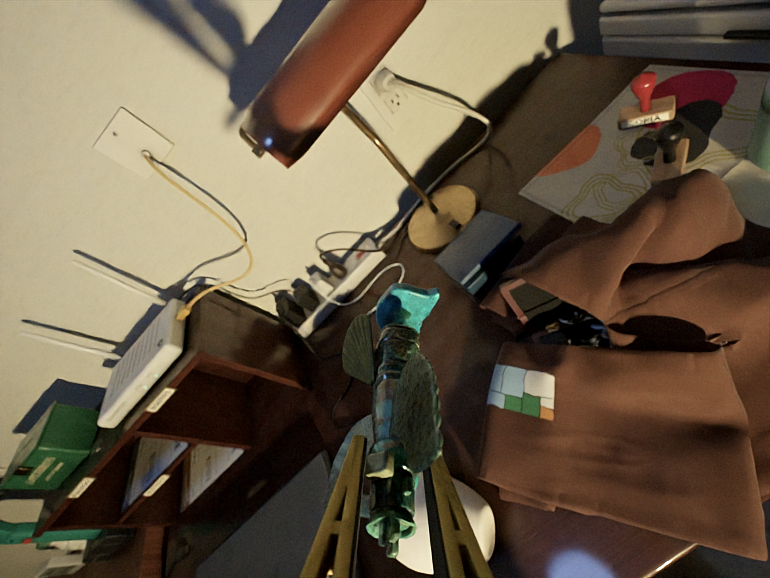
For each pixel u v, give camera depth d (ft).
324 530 0.258
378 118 1.900
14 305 1.706
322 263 2.310
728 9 1.395
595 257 1.051
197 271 1.988
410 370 0.346
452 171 2.151
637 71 1.621
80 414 1.888
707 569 2.344
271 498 1.751
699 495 0.858
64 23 1.244
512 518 1.121
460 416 1.390
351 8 0.997
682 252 0.997
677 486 0.892
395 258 2.110
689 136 1.327
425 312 0.566
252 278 2.160
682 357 0.908
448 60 1.872
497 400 1.270
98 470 1.704
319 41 1.019
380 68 1.740
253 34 1.476
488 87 2.059
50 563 2.501
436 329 1.666
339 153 1.925
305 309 2.296
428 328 1.699
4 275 1.616
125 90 1.414
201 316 1.728
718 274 0.962
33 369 1.931
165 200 1.708
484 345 1.467
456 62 1.896
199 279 2.021
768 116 0.984
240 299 2.213
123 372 1.762
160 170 1.499
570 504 1.028
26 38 1.228
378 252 2.131
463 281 1.402
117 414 1.660
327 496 0.454
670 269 0.999
